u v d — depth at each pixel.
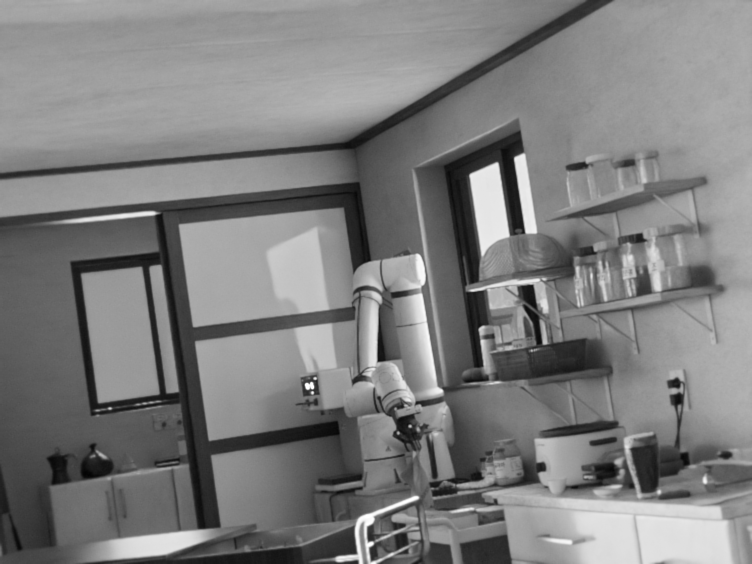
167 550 4.298
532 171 5.166
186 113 5.451
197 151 6.320
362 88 5.467
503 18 4.666
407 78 5.403
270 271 6.563
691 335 4.362
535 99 5.086
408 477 5.267
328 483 6.246
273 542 4.676
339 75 5.172
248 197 6.533
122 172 6.361
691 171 4.266
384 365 5.411
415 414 5.829
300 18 4.287
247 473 6.432
